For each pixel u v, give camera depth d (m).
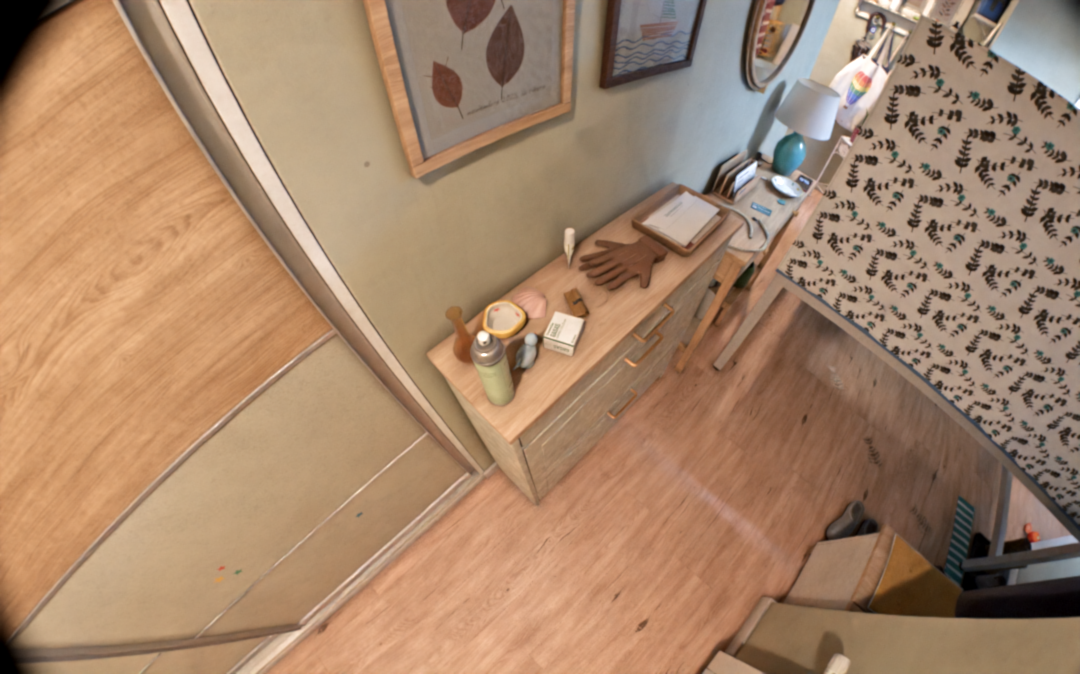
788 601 1.178
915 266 0.806
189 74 0.197
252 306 0.391
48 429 0.218
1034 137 0.409
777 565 1.324
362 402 0.681
